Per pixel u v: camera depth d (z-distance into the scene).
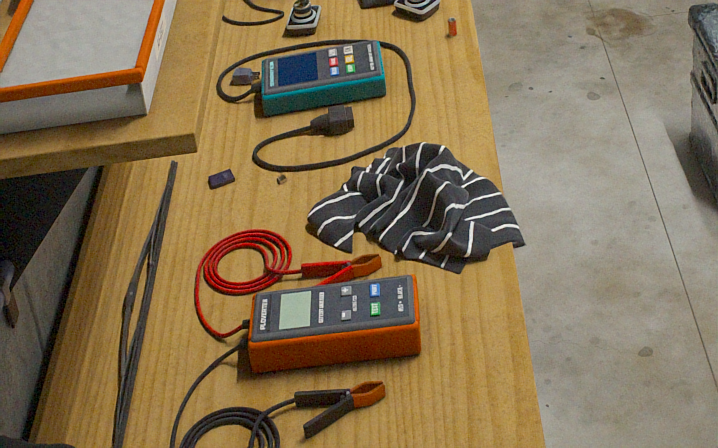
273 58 2.073
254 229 1.751
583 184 3.388
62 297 1.548
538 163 3.496
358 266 1.636
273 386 1.499
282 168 1.866
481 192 1.752
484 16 4.232
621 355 2.841
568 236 3.216
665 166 3.402
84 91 1.121
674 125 3.555
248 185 1.852
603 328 2.922
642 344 2.860
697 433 2.620
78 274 1.551
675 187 3.320
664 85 3.733
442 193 1.667
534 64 3.932
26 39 1.212
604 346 2.873
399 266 1.650
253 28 2.256
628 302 2.982
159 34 1.207
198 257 1.727
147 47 1.137
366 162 1.858
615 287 3.032
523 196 3.381
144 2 1.240
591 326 2.933
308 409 1.460
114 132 1.111
